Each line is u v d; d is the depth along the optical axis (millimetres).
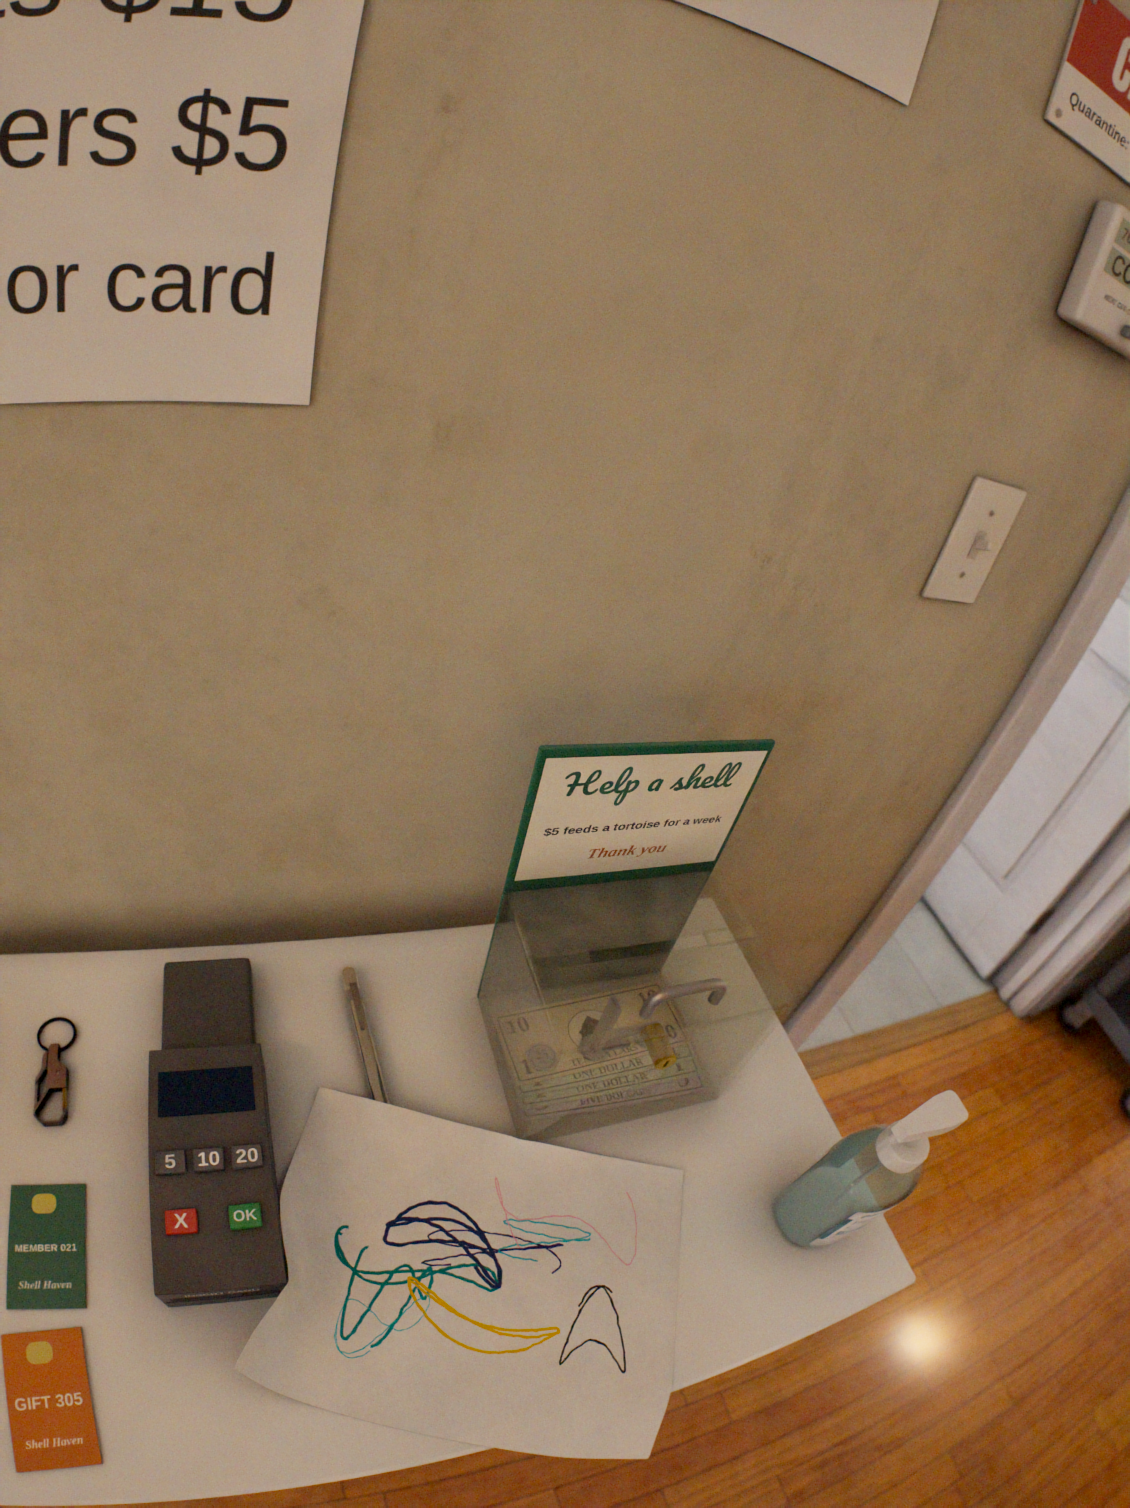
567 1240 457
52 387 313
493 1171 488
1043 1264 1185
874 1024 1640
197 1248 366
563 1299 424
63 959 529
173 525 386
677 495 474
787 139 335
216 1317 364
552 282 363
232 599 428
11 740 433
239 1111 442
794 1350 1029
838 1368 1006
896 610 604
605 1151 518
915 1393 972
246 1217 387
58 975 517
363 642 477
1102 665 1479
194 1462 292
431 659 501
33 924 540
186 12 221
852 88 320
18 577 370
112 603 402
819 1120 568
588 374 404
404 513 428
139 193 269
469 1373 374
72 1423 284
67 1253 363
